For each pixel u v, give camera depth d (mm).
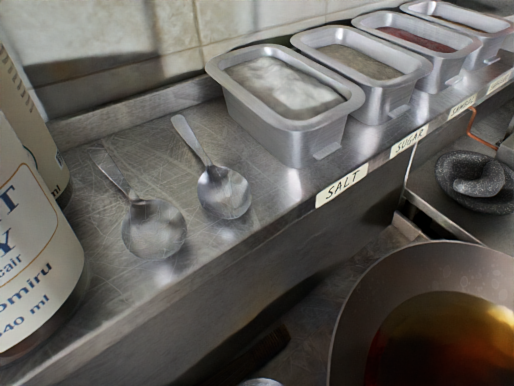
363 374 537
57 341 199
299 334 743
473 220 853
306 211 303
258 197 292
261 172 318
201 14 375
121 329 216
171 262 240
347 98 331
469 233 821
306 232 668
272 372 651
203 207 267
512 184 887
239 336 683
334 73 353
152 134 361
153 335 499
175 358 565
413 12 537
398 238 953
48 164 249
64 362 198
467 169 963
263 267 620
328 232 735
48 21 289
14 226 160
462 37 459
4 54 216
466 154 975
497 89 1205
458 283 655
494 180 851
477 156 970
